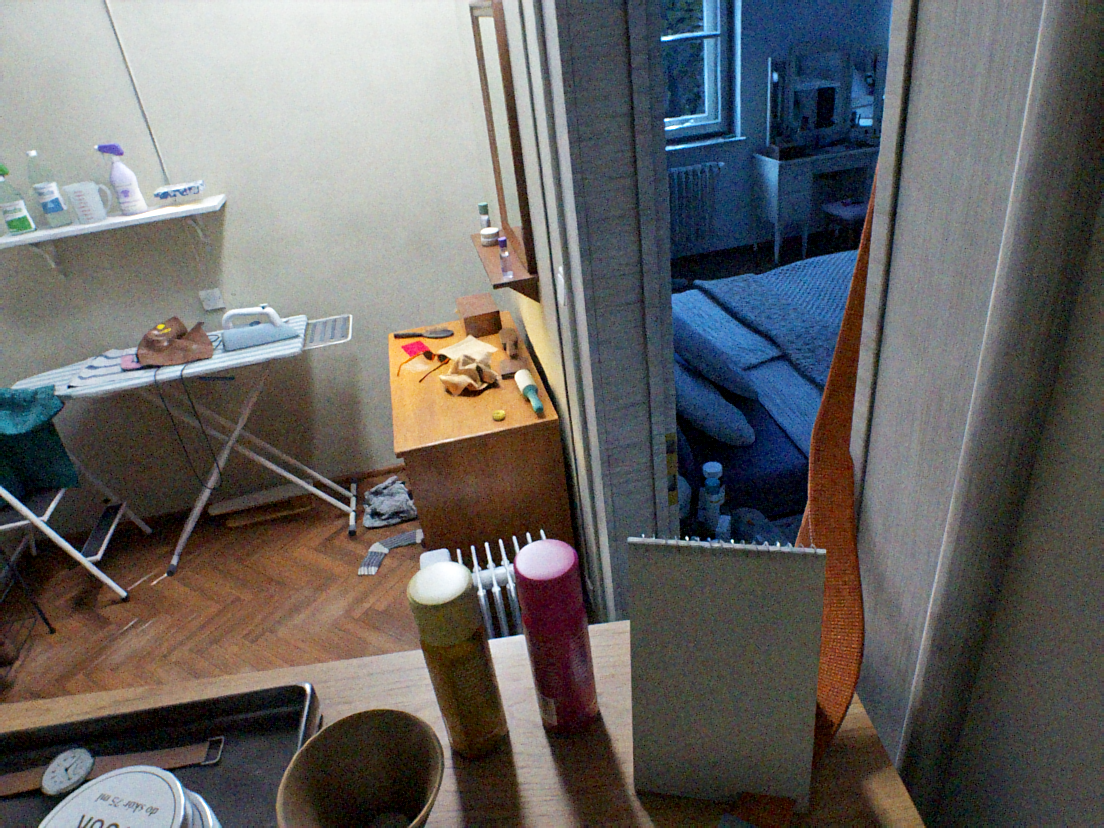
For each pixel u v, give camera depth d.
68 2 2.394
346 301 3.095
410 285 3.126
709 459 2.483
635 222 1.331
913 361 0.449
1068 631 0.390
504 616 1.986
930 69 0.381
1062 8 0.285
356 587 2.844
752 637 0.440
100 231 2.748
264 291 2.997
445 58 2.743
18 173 2.594
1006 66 0.333
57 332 2.883
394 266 3.072
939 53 0.372
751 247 5.721
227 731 0.565
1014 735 0.450
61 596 2.977
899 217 0.433
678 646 0.455
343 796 0.477
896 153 0.421
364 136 2.807
